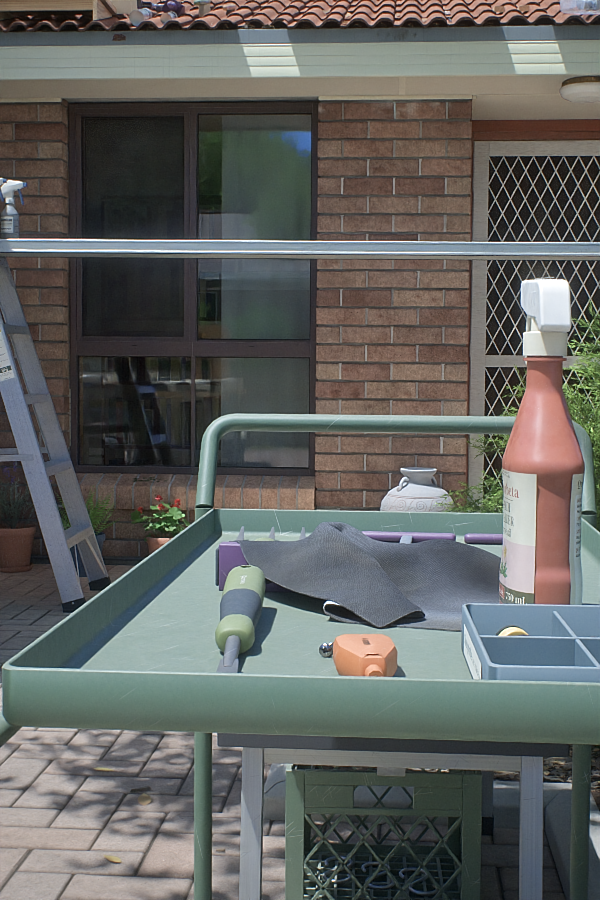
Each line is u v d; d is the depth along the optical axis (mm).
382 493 6063
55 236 6102
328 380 6055
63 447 5430
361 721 703
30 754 3172
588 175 6480
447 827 2690
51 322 6134
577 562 992
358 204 5981
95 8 5462
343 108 5962
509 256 4989
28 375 5398
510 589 1004
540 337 1000
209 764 1551
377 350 6019
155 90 5862
